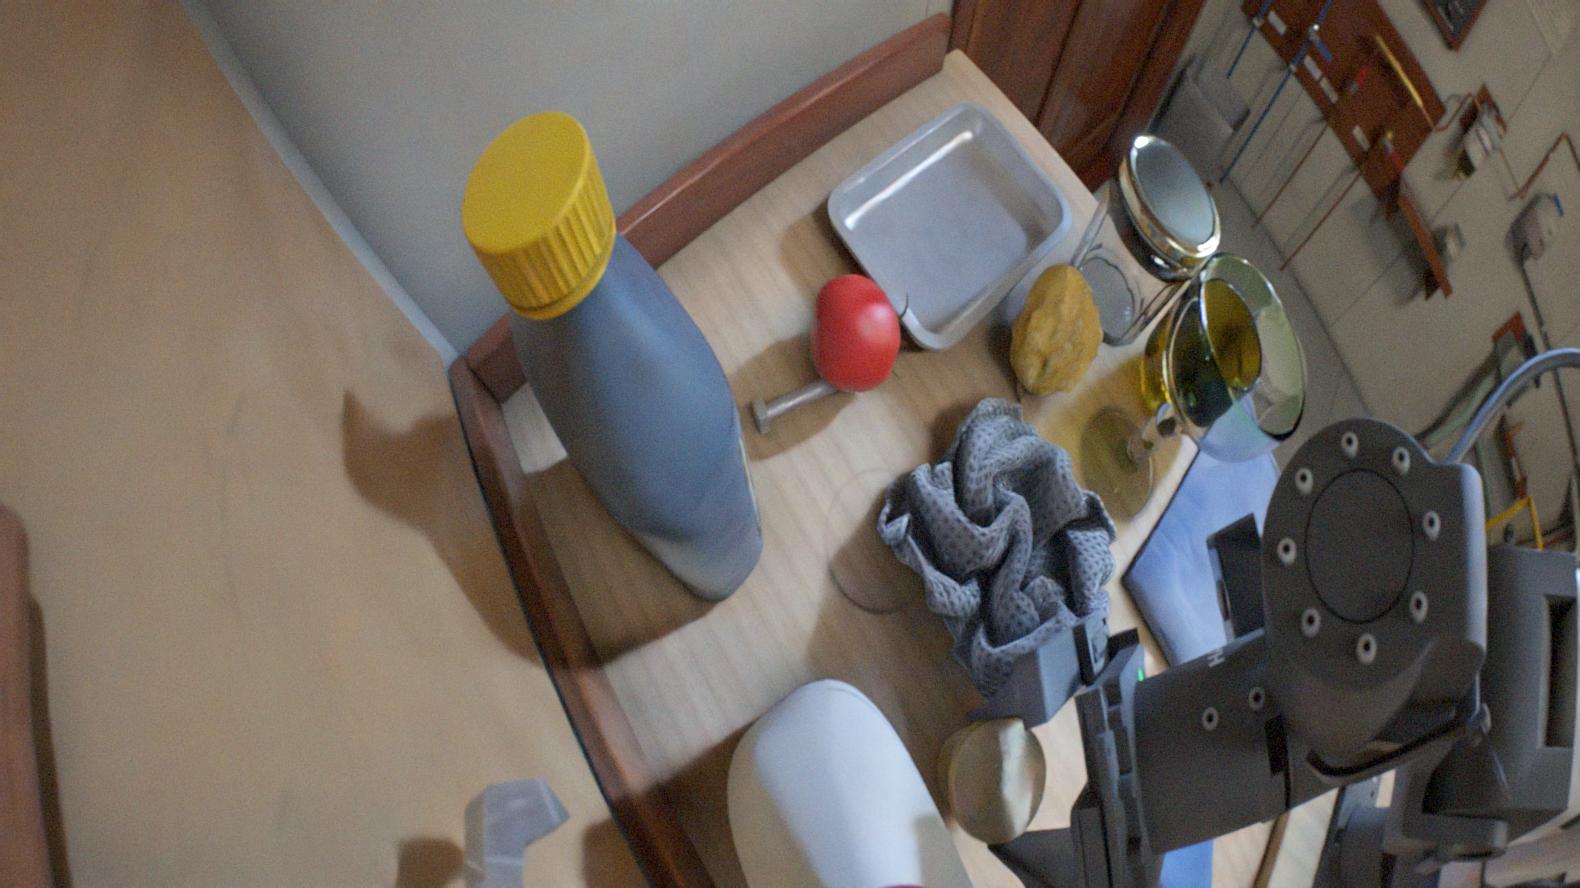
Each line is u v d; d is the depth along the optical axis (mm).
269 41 142
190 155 79
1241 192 1622
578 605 326
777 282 394
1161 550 320
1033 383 342
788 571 333
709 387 177
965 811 237
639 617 324
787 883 117
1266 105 1347
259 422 97
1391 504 69
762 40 384
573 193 117
